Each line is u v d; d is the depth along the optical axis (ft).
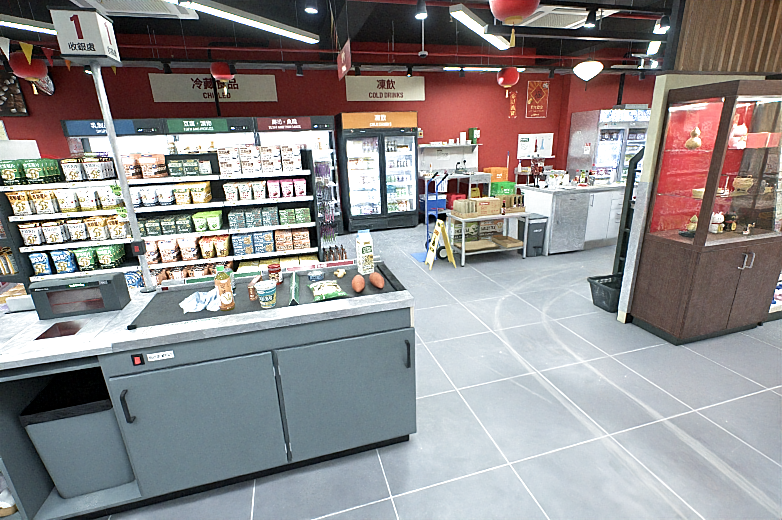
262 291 5.413
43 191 11.126
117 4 10.859
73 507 5.209
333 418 5.791
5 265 11.326
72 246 11.616
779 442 6.356
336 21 14.570
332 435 5.875
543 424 6.936
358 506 5.500
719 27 8.679
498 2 8.191
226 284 5.382
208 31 18.524
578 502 5.440
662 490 5.577
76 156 19.262
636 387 7.856
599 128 23.533
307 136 14.244
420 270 15.397
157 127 17.850
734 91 7.463
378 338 5.610
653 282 9.642
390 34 20.143
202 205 12.303
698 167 9.576
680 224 9.965
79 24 5.002
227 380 5.138
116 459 5.375
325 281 6.118
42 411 5.268
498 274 14.637
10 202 10.977
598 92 25.733
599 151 24.618
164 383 4.909
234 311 5.465
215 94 19.624
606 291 11.037
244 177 12.415
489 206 15.486
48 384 5.483
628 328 10.243
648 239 9.640
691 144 8.607
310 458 5.954
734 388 7.721
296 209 13.303
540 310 11.485
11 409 4.920
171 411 5.043
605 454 6.239
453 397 7.747
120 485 5.526
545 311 11.408
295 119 19.425
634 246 9.900
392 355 5.764
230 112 20.612
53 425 4.952
